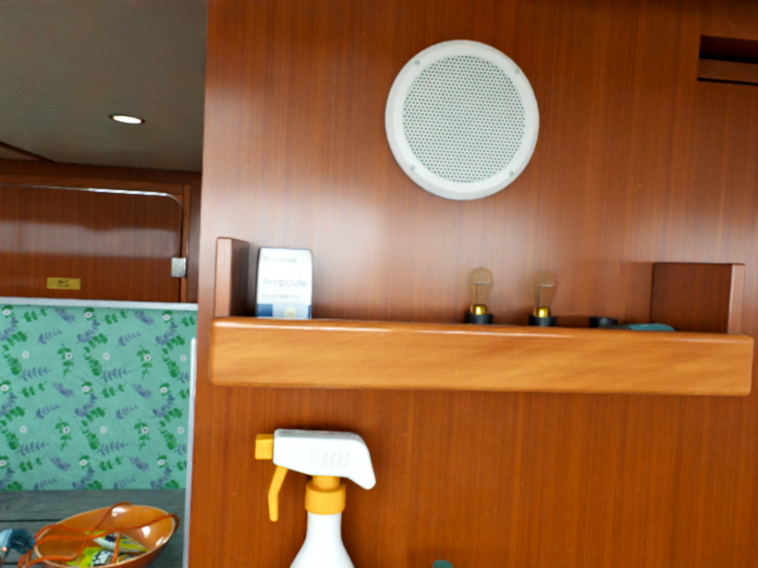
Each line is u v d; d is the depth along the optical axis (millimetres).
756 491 610
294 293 442
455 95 500
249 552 502
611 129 529
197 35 792
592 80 525
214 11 479
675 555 601
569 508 540
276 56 487
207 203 485
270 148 490
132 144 1654
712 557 606
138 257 2136
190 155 1793
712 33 538
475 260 518
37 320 1902
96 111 1271
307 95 492
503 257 521
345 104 496
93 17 750
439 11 504
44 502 1843
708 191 588
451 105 500
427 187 503
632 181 534
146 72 970
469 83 501
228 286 391
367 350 389
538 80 518
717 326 453
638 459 547
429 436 519
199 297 487
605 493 544
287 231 495
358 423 510
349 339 387
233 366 378
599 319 506
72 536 1426
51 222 2092
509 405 528
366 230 504
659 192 538
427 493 521
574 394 536
